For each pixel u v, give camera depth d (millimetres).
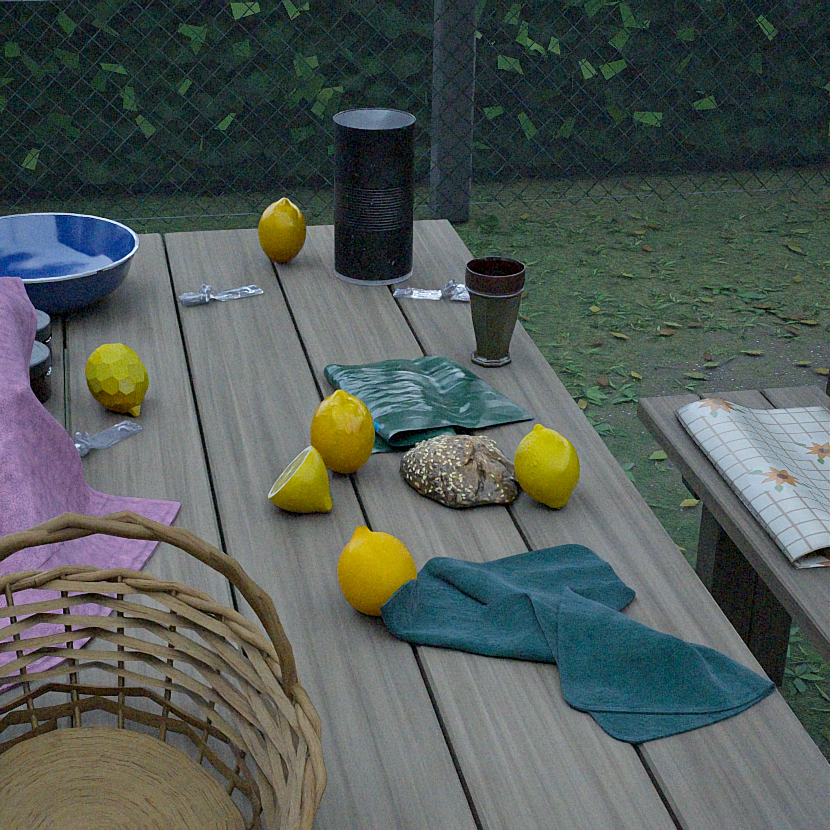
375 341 1828
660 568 1383
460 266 2060
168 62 4520
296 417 1642
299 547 1403
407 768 1127
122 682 1153
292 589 1339
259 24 4166
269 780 1031
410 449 1525
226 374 1736
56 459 1364
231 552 1392
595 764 1135
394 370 1704
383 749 1146
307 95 4585
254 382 1719
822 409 2390
